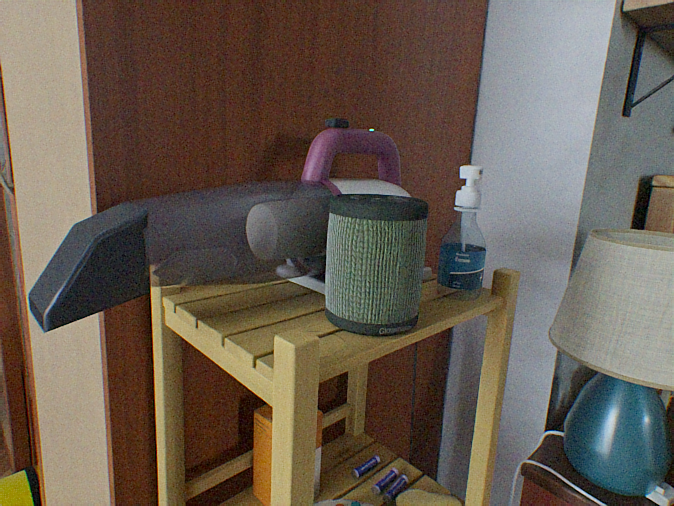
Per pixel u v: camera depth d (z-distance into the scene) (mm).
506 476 776
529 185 692
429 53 626
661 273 477
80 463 536
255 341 295
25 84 534
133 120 372
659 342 477
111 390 400
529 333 717
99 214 293
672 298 473
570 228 654
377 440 716
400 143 618
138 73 368
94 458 476
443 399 859
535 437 729
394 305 305
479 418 454
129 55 361
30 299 272
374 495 500
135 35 361
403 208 292
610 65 616
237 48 424
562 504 575
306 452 256
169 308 366
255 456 481
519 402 743
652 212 826
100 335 400
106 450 432
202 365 462
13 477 960
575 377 787
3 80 653
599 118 626
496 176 730
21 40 521
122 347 400
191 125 407
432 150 674
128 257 269
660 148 907
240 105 437
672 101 901
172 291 380
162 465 412
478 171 389
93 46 342
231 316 338
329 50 501
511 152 707
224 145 433
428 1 604
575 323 542
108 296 266
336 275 312
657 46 755
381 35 554
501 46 701
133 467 430
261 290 405
